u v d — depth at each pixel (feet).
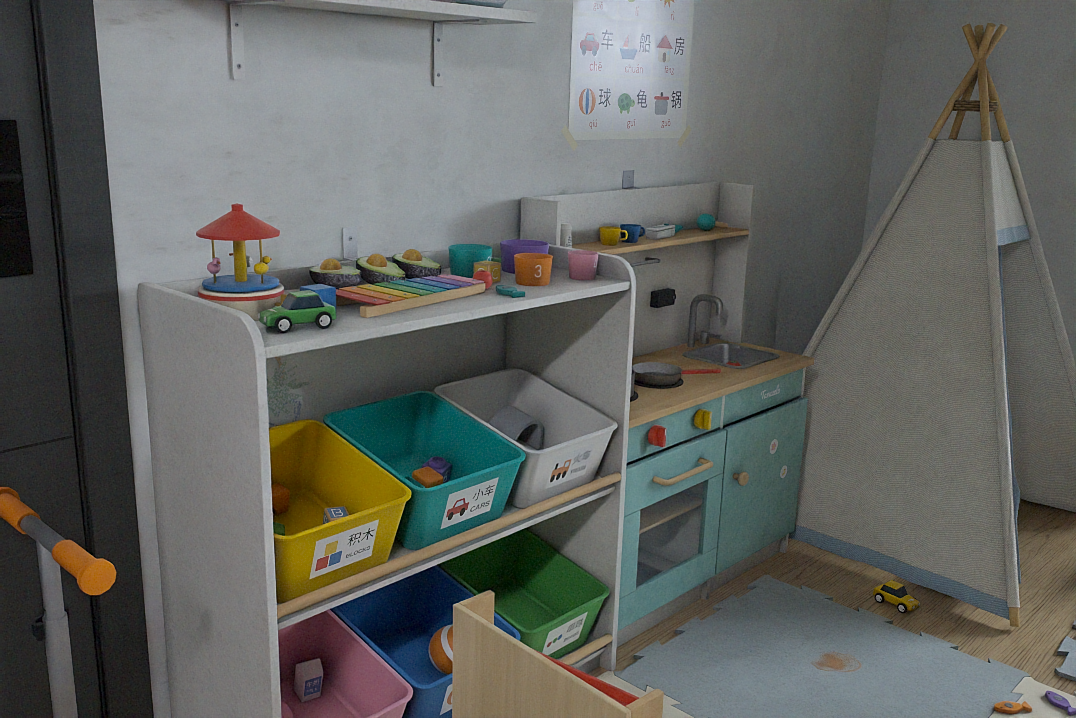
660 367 7.315
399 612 6.309
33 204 4.419
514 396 6.645
